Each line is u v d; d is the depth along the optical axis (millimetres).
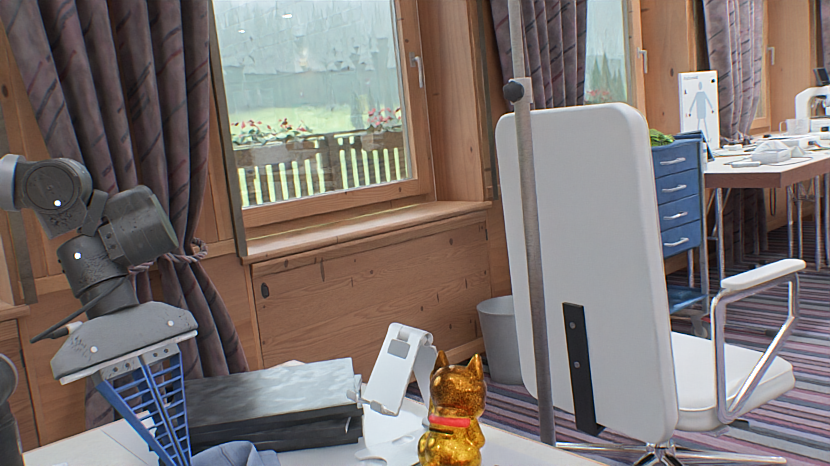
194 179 2119
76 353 675
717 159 3734
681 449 1919
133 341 716
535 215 1176
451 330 3043
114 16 1998
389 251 2796
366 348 2743
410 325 2887
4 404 751
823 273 4059
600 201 1573
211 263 2304
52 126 1863
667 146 2881
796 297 1745
